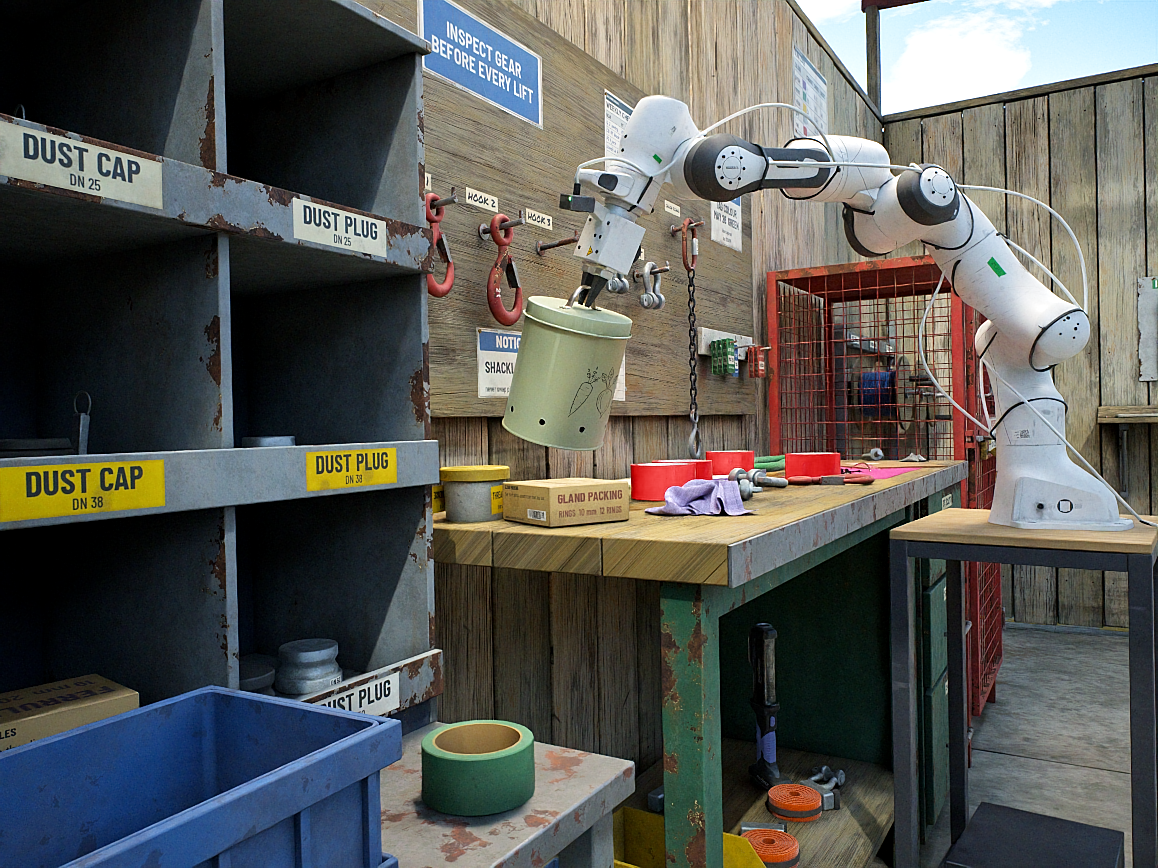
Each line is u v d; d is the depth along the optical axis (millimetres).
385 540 998
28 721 661
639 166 1365
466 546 1080
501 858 666
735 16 2704
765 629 1902
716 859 969
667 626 964
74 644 865
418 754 879
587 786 794
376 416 1002
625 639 2032
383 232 897
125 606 821
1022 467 1539
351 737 591
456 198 1333
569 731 1816
